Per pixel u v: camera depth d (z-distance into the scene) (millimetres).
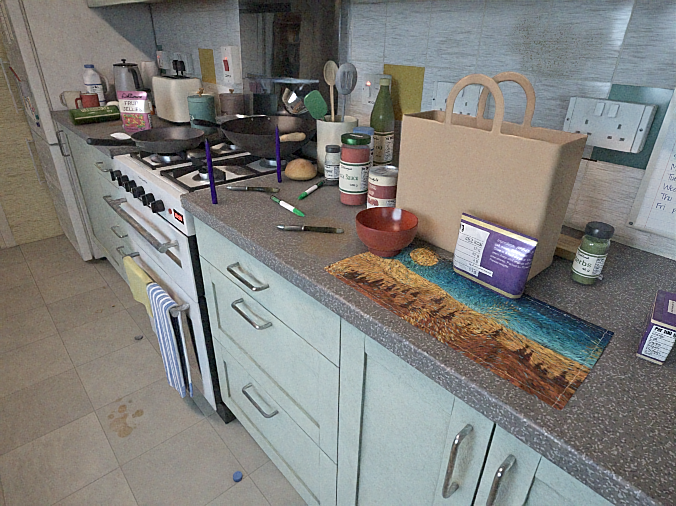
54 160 2226
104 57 2208
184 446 1455
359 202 1029
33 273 2455
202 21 1895
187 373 1449
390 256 797
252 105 1792
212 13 1812
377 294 683
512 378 520
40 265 2539
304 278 735
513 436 521
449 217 801
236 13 1678
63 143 2236
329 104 1429
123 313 2128
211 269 1141
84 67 2113
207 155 970
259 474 1368
